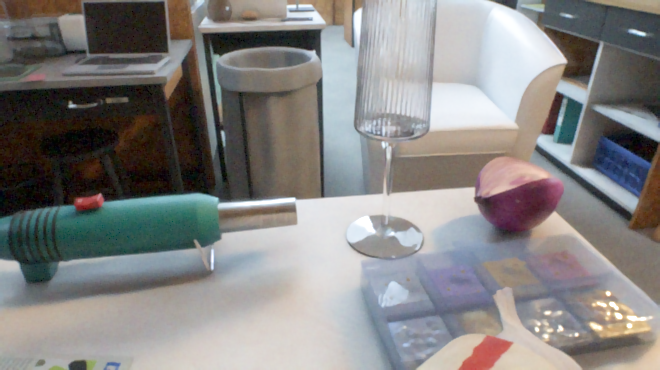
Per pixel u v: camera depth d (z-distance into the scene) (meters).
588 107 2.234
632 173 2.090
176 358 0.292
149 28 1.611
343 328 0.313
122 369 0.284
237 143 1.804
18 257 0.338
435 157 1.884
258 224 0.368
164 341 0.305
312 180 1.927
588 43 2.591
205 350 0.297
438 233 0.412
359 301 0.336
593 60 2.645
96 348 0.300
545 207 0.374
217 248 0.396
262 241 0.405
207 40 2.083
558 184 0.384
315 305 0.333
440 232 0.414
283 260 0.380
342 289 0.348
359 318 0.321
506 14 2.034
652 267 1.768
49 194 2.274
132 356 0.294
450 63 2.261
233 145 1.818
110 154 1.935
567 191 2.304
